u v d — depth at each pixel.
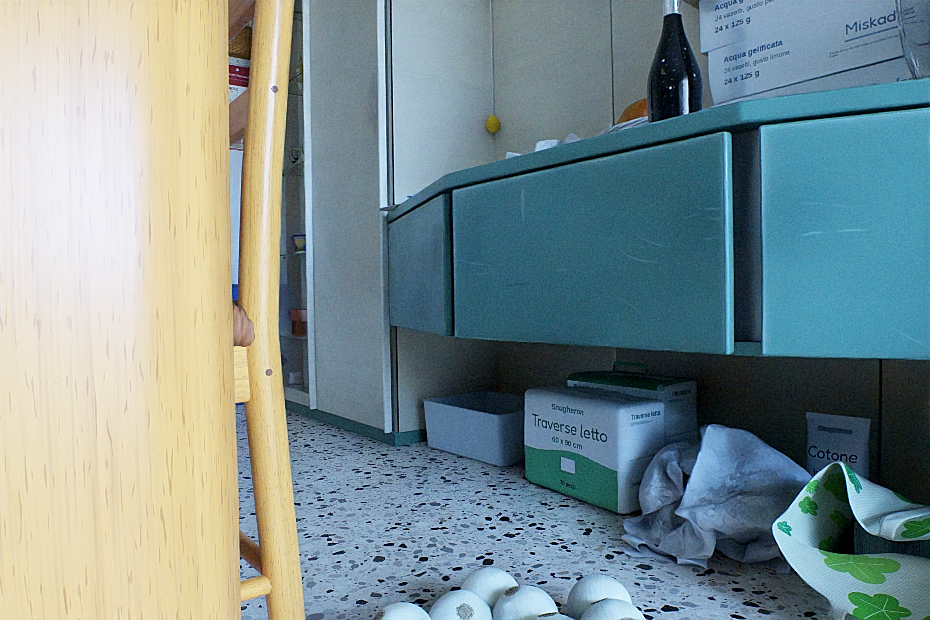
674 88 1.054
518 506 1.361
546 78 1.941
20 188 0.118
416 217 1.541
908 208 0.734
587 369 1.847
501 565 1.062
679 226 0.893
